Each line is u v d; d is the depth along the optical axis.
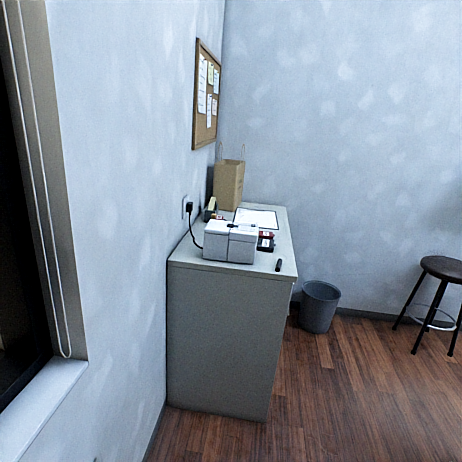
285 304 1.092
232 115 1.753
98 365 0.659
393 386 1.580
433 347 1.894
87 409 0.633
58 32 0.414
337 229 1.924
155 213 0.911
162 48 0.794
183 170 1.169
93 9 0.484
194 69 1.134
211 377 1.270
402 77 1.576
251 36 1.595
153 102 0.782
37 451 0.483
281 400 1.450
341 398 1.486
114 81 0.576
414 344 1.813
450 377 1.670
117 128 0.613
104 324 0.665
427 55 1.528
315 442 1.269
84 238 0.545
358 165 1.766
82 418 0.616
